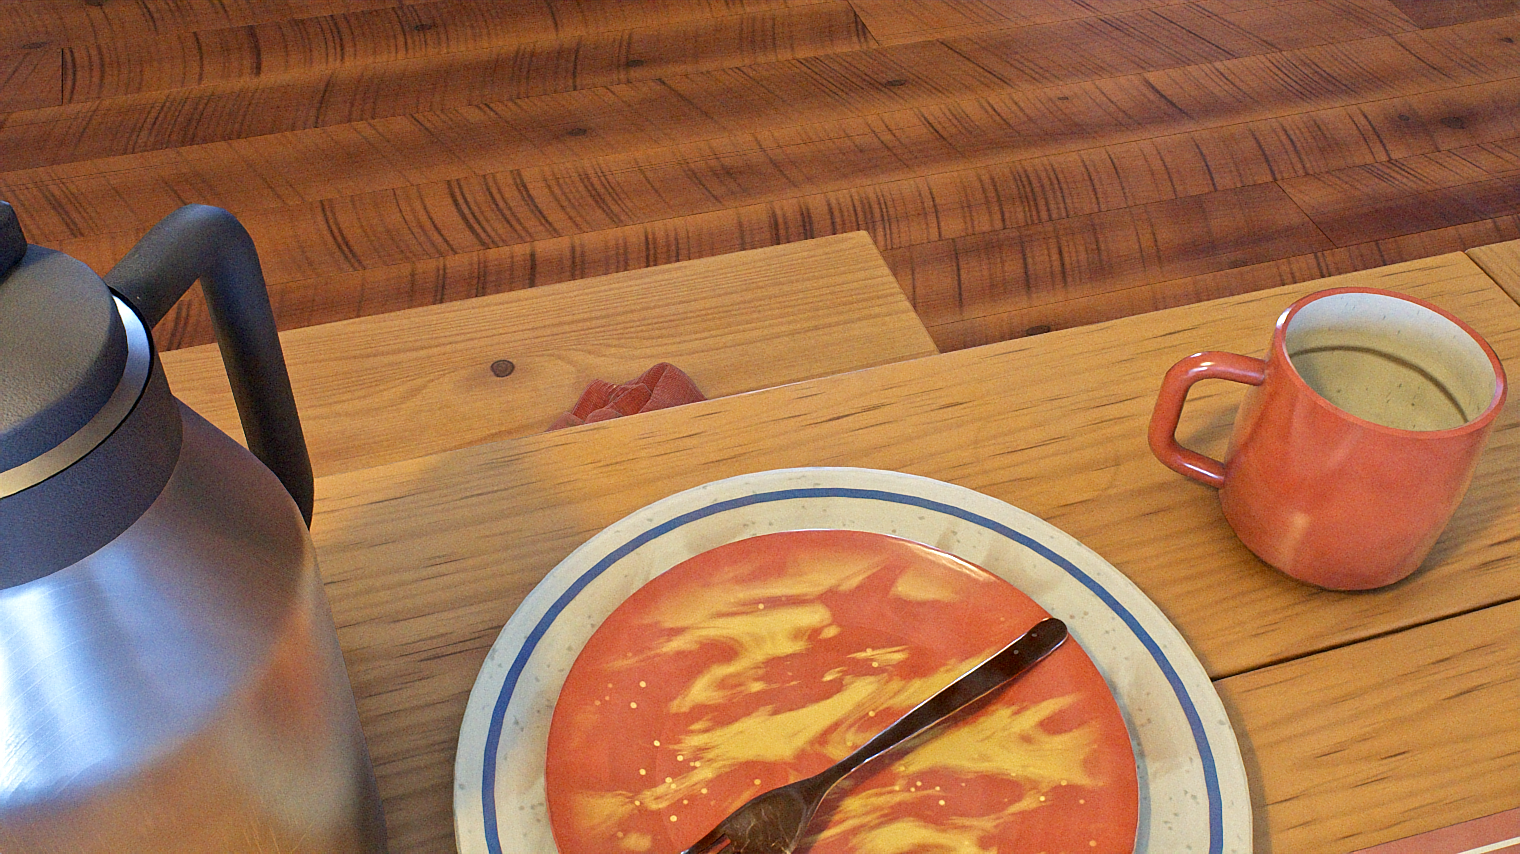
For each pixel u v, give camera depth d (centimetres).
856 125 218.7
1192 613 59.5
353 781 45.2
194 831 38.4
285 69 224.0
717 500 60.1
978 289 193.1
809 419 66.5
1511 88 232.3
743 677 54.6
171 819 37.5
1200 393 68.6
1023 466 64.9
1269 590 60.5
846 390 67.9
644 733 52.5
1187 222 204.9
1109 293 193.5
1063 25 241.0
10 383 31.9
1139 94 227.3
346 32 232.0
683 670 54.5
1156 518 63.0
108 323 33.8
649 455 64.6
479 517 61.8
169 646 35.7
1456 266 75.9
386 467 63.6
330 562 59.8
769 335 116.4
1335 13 246.8
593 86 223.7
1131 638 56.2
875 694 54.2
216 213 43.1
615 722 52.3
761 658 55.2
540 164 209.1
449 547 60.6
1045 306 191.2
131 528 34.8
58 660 34.3
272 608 38.3
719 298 119.3
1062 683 53.9
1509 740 55.8
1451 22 246.0
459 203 202.2
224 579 37.0
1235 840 50.0
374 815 48.2
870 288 120.8
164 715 35.9
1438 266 75.9
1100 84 228.9
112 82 219.9
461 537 61.0
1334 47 239.1
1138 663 55.5
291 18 234.3
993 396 68.0
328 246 194.7
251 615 37.6
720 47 232.7
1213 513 63.3
